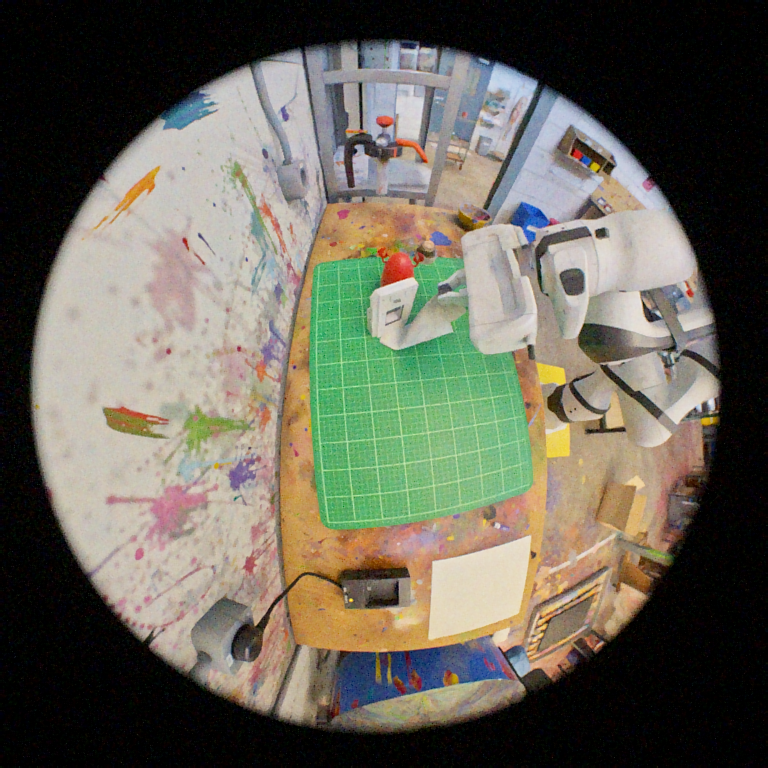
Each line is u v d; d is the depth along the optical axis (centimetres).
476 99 143.5
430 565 28.0
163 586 6.6
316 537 29.1
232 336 20.2
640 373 18.7
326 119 25.3
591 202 90.6
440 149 33.1
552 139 58.7
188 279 12.3
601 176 58.8
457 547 28.8
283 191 24.1
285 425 33.8
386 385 35.5
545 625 69.8
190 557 10.5
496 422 34.2
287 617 24.5
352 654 29.8
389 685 17.4
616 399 103.4
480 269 19.9
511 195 125.6
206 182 10.1
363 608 23.1
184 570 9.2
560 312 13.8
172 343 11.8
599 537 91.8
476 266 20.4
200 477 14.5
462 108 170.4
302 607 24.9
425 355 37.0
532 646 63.7
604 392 27.8
